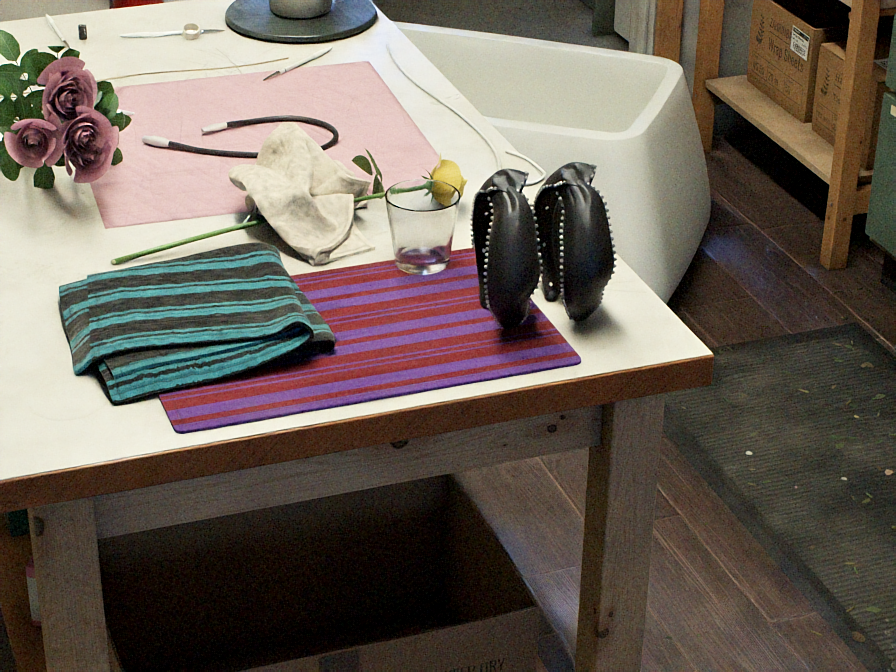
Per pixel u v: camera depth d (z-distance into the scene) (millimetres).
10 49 2294
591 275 1970
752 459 3436
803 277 4052
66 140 2238
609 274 1982
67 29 2814
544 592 3104
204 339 1943
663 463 3433
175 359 1920
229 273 2063
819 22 4474
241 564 2483
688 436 3502
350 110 2545
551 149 3676
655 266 3733
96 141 2211
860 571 3145
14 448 1830
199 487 1934
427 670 2252
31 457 1817
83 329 1989
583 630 2226
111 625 2463
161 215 2270
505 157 2414
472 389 1925
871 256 4138
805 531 3243
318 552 2514
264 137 2468
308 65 2686
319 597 2552
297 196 2180
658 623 3035
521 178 1963
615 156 3646
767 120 4285
